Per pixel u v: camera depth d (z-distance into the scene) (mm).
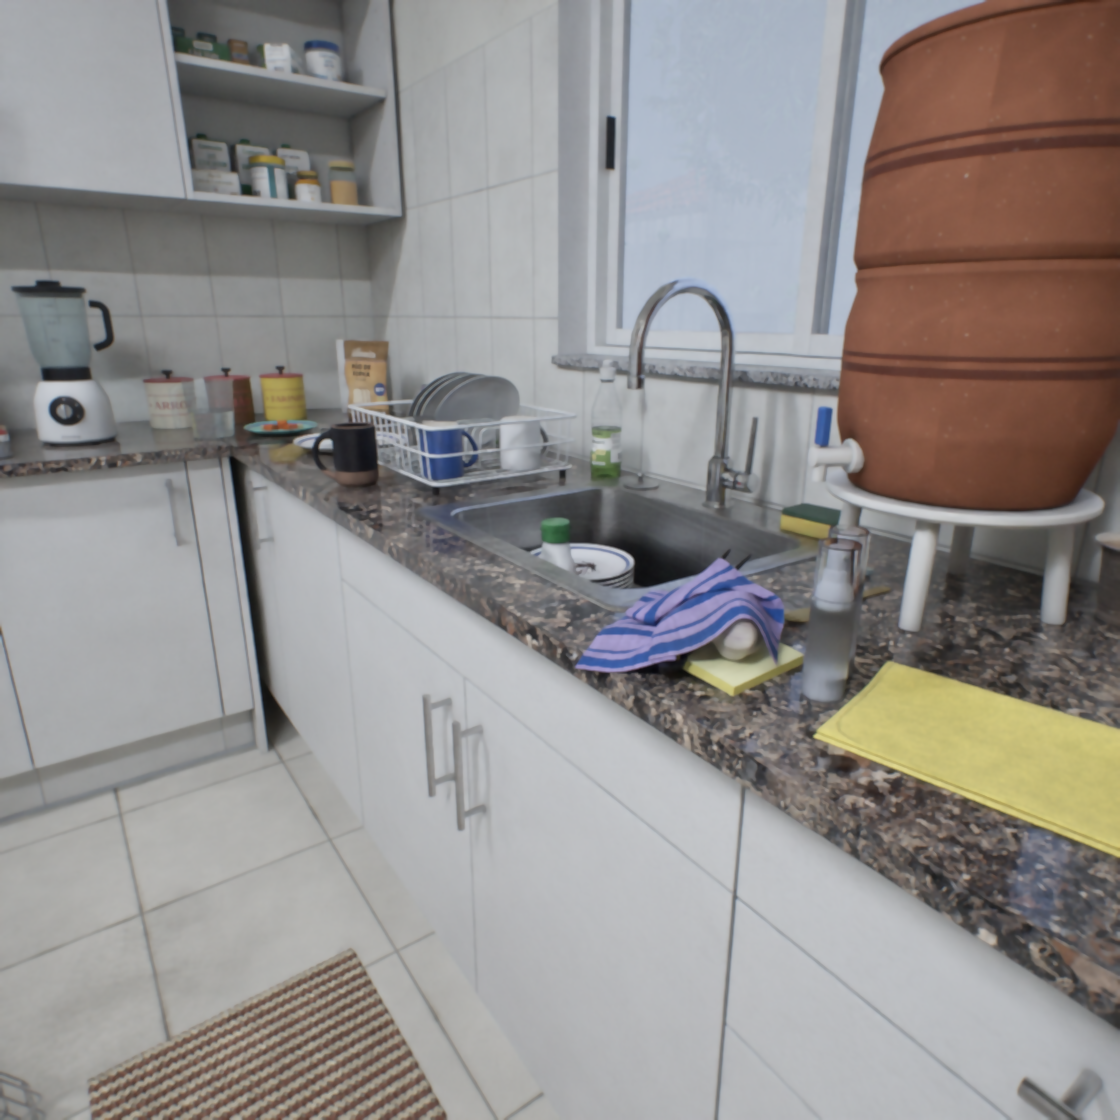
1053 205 616
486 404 1562
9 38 1632
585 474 1514
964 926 436
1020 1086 423
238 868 1717
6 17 1621
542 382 1783
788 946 613
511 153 1725
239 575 1991
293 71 1991
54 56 1679
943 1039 508
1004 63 610
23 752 1809
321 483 1436
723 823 652
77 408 1817
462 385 1473
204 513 1902
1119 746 548
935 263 673
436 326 2181
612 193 1636
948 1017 502
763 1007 652
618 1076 884
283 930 1545
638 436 1532
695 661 672
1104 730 563
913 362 699
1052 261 631
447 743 1142
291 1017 1350
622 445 1579
